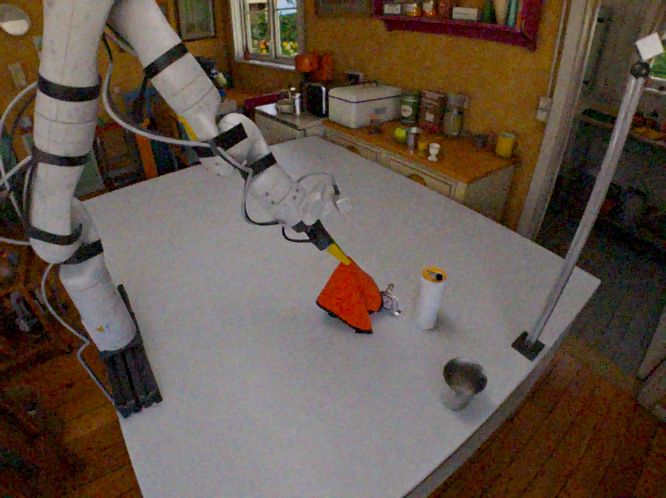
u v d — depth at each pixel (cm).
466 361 62.1
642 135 190.2
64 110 38.0
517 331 76.4
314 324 80.0
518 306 83.0
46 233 47.4
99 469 113.6
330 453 55.5
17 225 269.7
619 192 236.6
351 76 212.7
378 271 95.2
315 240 58.9
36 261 147.3
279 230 112.1
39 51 244.3
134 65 306.1
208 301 85.9
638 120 207.3
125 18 39.1
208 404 62.8
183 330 78.0
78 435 124.2
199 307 84.2
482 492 110.1
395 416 61.1
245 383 67.0
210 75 295.3
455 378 64.3
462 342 74.7
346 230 111.7
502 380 66.0
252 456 54.8
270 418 60.9
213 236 109.6
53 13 30.8
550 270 94.1
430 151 139.4
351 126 175.0
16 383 141.0
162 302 85.3
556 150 134.6
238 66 347.9
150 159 282.8
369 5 180.8
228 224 115.4
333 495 49.5
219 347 74.3
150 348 73.3
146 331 77.3
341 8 200.2
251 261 99.1
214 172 52.9
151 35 40.2
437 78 169.0
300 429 59.2
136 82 315.7
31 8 226.3
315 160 159.5
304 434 58.4
